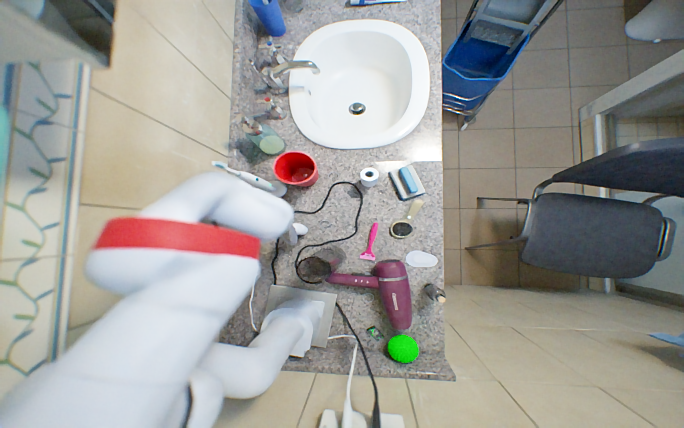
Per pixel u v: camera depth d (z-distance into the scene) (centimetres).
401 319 53.0
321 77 74.8
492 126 143.0
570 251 91.7
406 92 68.6
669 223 86.6
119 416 12.2
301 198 64.1
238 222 23.4
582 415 41.0
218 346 37.9
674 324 82.0
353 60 74.6
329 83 77.9
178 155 42.9
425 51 63.7
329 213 63.1
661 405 43.5
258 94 67.3
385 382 49.4
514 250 137.3
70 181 27.4
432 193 61.1
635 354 61.6
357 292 61.1
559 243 91.4
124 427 12.2
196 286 17.2
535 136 140.3
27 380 18.9
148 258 16.0
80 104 28.3
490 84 108.5
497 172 140.9
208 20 50.5
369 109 77.6
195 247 18.0
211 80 51.7
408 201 61.5
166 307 15.8
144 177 36.5
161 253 16.4
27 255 24.0
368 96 77.9
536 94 141.9
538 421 39.6
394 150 62.7
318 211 63.4
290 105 65.2
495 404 43.4
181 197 19.4
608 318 86.9
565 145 138.5
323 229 63.0
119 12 32.7
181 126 43.5
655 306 101.2
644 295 109.7
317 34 65.7
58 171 26.3
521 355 60.6
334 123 78.0
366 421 36.7
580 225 91.4
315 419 39.7
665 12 121.6
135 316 15.0
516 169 140.1
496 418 40.2
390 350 55.0
